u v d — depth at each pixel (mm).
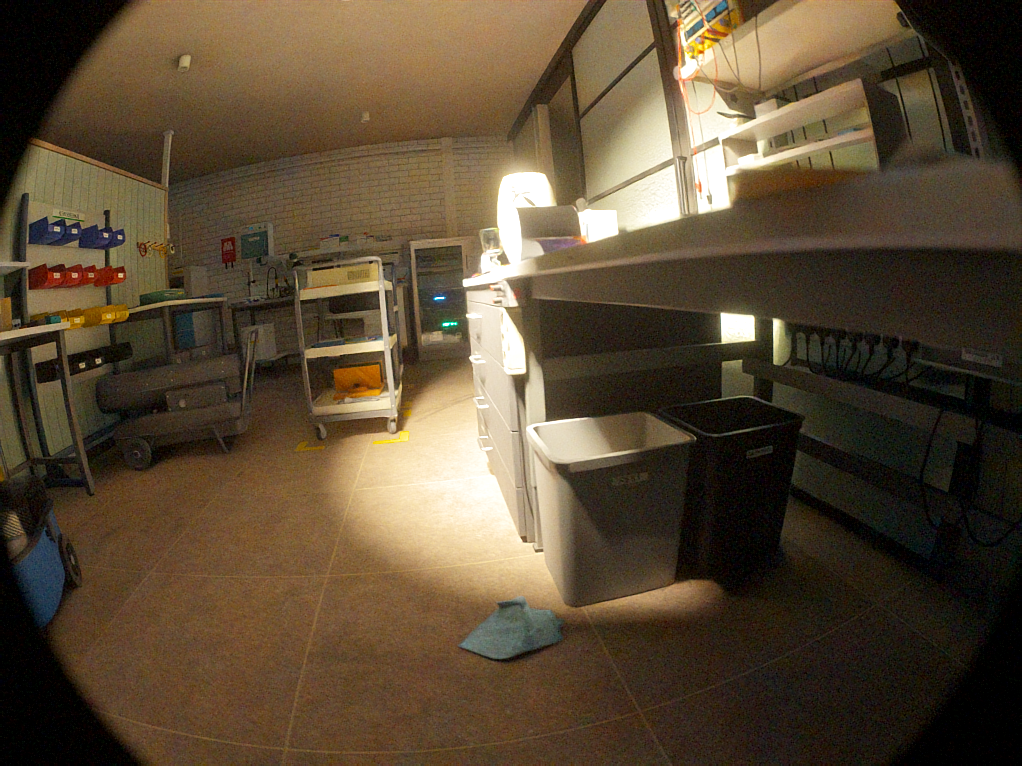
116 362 2299
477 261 5318
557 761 562
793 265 259
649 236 345
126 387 1911
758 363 1094
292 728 601
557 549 991
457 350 4978
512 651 824
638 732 602
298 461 2038
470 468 1884
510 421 1215
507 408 1240
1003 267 112
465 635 903
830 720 506
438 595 1053
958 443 698
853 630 701
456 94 3731
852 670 598
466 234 5245
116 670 606
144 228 2760
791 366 1188
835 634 710
